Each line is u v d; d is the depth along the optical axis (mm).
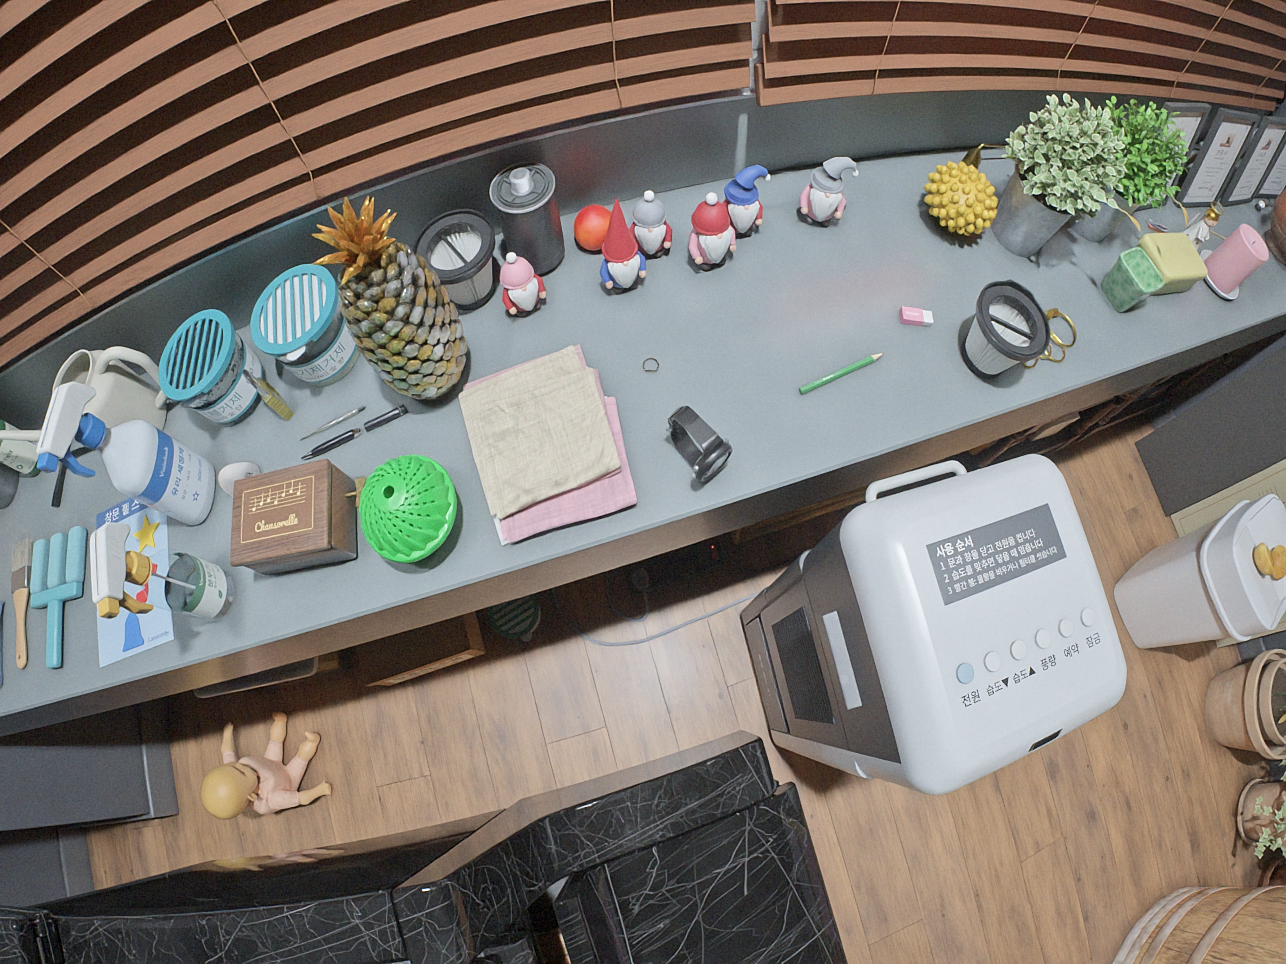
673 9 499
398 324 512
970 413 672
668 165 732
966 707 494
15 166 335
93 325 568
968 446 786
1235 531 946
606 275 686
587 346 692
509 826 447
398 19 422
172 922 271
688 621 1320
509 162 648
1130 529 1401
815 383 672
